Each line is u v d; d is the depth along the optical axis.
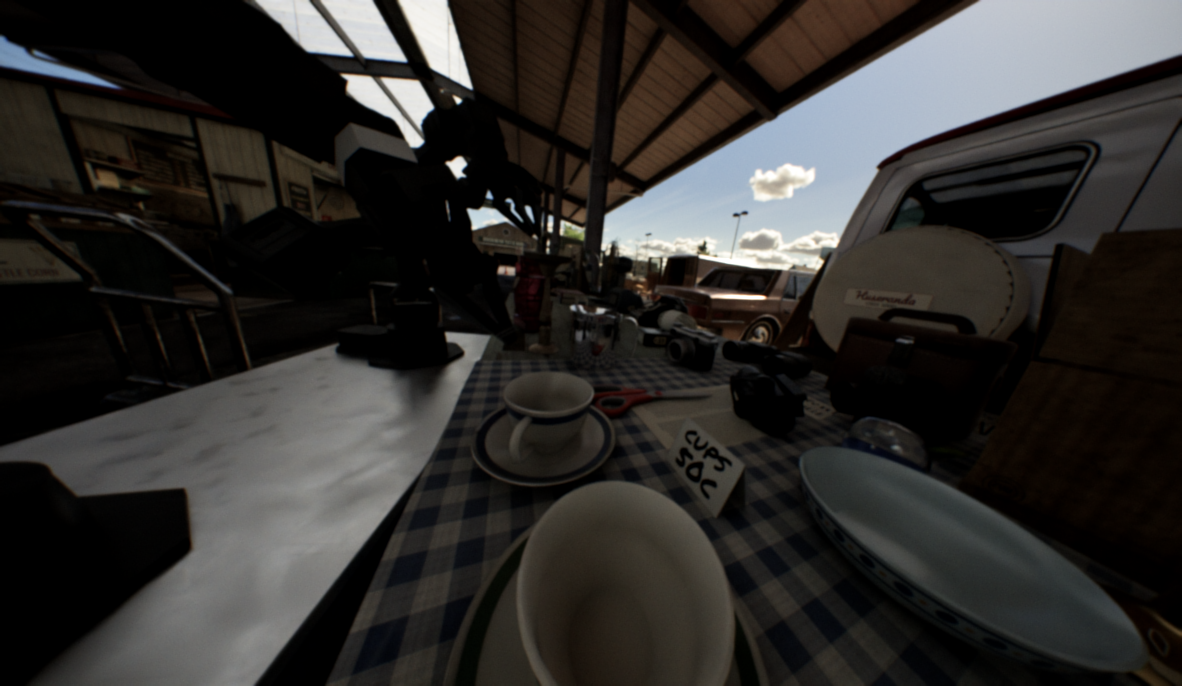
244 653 0.155
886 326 0.416
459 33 4.693
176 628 0.161
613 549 0.140
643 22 3.690
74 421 1.077
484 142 0.401
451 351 0.690
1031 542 0.153
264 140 3.203
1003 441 0.231
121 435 0.300
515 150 9.536
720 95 4.492
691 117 5.233
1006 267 0.910
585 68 4.841
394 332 0.589
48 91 2.570
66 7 0.120
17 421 1.036
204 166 3.087
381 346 0.632
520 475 0.196
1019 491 0.222
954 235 1.014
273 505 0.246
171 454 0.285
